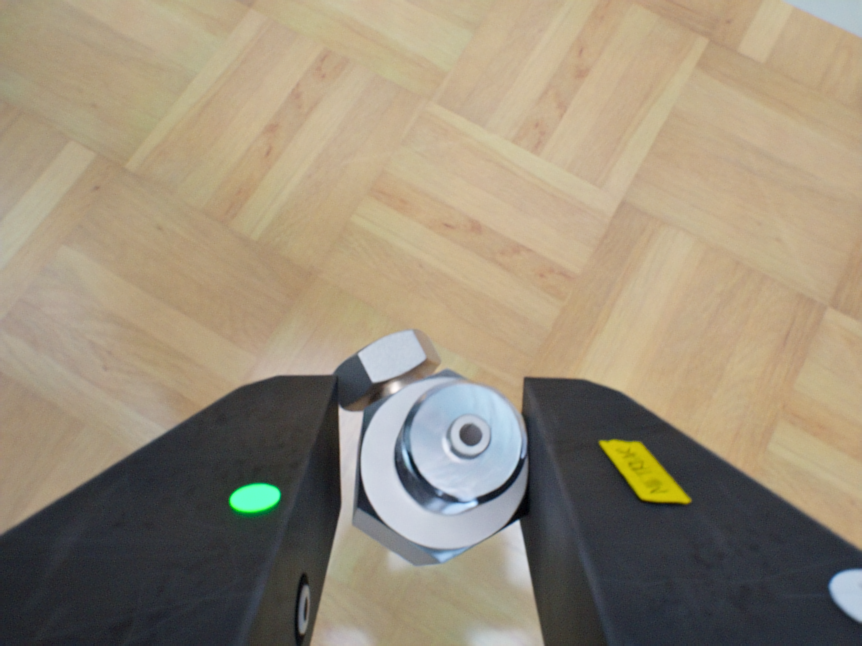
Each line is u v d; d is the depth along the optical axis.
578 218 0.260
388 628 0.218
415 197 0.261
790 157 0.270
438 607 0.220
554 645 0.086
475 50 0.280
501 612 0.221
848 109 0.277
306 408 0.105
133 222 0.254
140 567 0.070
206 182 0.260
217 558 0.071
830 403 0.243
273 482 0.085
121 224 0.254
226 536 0.074
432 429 0.091
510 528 0.228
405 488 0.100
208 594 0.066
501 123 0.271
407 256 0.254
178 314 0.245
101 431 0.233
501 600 0.222
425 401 0.092
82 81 0.270
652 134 0.271
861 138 0.273
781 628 0.063
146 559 0.071
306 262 0.252
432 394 0.093
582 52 0.281
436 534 0.104
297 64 0.275
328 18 0.282
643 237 0.259
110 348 0.241
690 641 0.061
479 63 0.278
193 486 0.084
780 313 0.252
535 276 0.253
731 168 0.268
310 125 0.268
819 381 0.245
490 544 0.226
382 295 0.249
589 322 0.249
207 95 0.270
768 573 0.070
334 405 0.114
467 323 0.247
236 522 0.077
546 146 0.268
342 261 0.253
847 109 0.277
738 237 0.260
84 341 0.241
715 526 0.078
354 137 0.267
